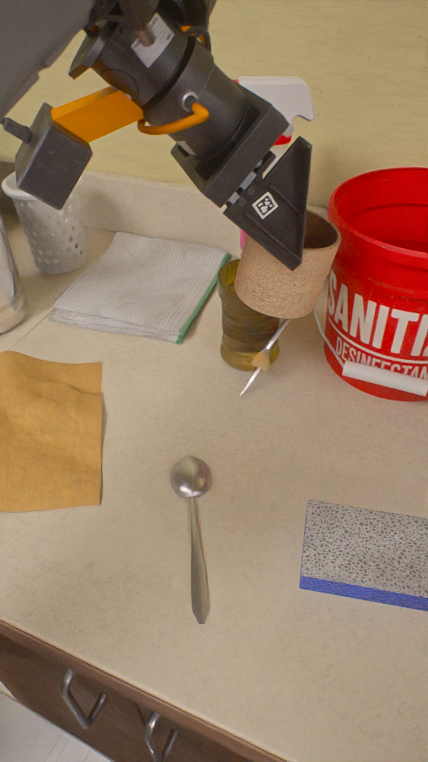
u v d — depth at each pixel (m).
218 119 0.362
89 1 0.266
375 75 0.656
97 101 0.349
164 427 0.608
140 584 0.473
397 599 0.444
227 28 0.689
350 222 0.638
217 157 0.380
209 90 0.352
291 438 0.591
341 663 0.422
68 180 0.354
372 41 0.635
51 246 0.817
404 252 0.489
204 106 0.355
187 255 0.842
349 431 0.597
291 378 0.662
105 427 0.611
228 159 0.360
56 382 0.649
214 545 0.499
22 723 0.397
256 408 0.626
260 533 0.507
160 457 0.577
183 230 0.883
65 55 0.802
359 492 0.538
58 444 0.585
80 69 0.325
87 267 0.864
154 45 0.326
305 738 0.385
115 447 0.589
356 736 0.385
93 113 0.352
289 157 0.377
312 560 0.452
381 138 0.699
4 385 0.610
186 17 0.352
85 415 0.607
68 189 0.357
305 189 0.385
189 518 0.521
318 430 0.599
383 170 0.624
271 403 0.631
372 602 0.456
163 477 0.558
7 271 0.704
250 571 0.480
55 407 0.604
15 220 0.992
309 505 0.491
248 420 0.613
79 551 0.498
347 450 0.577
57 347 0.718
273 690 0.409
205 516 0.522
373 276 0.530
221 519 0.519
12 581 0.478
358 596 0.454
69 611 0.457
